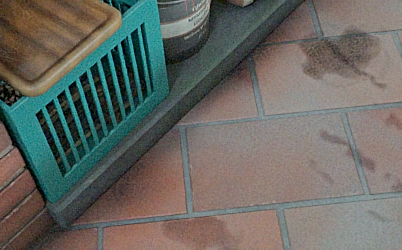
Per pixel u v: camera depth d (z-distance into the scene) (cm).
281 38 151.1
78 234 121.6
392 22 152.7
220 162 130.2
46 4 104.3
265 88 141.8
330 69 144.4
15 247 116.2
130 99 120.0
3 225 109.2
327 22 153.7
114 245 119.7
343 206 122.6
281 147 131.8
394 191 124.3
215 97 140.9
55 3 104.3
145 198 125.7
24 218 113.4
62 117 105.0
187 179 128.4
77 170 117.1
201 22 131.9
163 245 119.2
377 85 140.8
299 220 121.2
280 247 117.9
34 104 96.9
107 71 135.3
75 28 100.5
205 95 141.4
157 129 130.4
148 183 127.8
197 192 126.1
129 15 105.4
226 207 123.7
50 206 116.9
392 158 128.9
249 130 134.9
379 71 143.3
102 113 114.5
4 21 102.2
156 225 121.9
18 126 96.5
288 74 144.1
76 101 130.6
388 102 137.9
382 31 151.3
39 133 101.8
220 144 133.0
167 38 129.5
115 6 128.5
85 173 120.1
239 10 146.2
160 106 129.8
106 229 121.9
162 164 130.5
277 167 128.8
